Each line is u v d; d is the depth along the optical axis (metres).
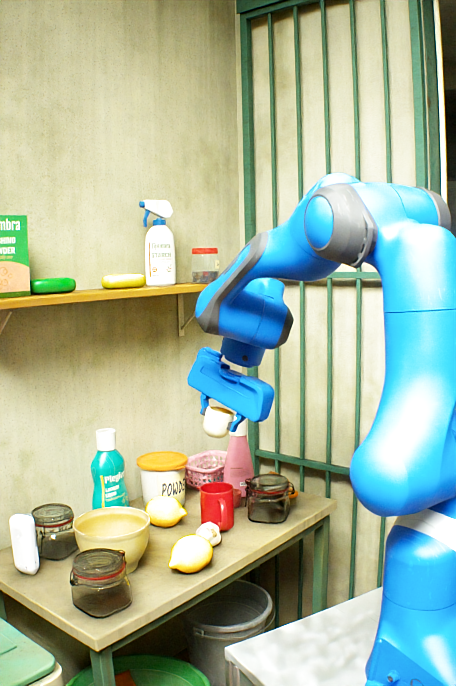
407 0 1.488
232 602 1.788
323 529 1.626
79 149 1.454
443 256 0.723
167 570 1.273
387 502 0.705
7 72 1.276
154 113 1.629
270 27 1.725
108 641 1.039
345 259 0.792
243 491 1.675
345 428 1.803
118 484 1.496
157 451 1.688
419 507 0.719
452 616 0.778
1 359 1.346
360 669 0.860
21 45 1.292
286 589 2.025
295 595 2.004
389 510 0.710
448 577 0.763
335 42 1.643
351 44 1.572
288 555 2.001
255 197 1.896
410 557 0.770
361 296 1.682
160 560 1.318
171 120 1.681
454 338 0.726
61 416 1.487
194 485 1.731
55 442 1.478
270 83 1.755
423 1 1.460
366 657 0.888
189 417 1.845
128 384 1.648
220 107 1.832
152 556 1.337
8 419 1.371
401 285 0.739
